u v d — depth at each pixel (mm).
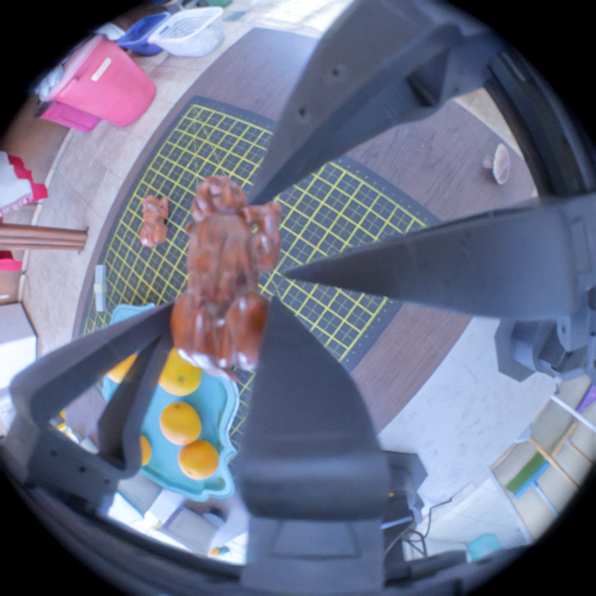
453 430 424
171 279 324
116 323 72
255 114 279
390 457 443
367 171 268
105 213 1230
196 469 284
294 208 287
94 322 366
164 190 312
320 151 64
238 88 279
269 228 98
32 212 1309
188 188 306
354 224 279
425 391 426
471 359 404
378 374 297
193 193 305
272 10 875
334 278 63
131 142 1149
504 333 378
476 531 1071
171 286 326
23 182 602
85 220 1271
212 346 78
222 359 79
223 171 295
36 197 723
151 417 364
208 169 298
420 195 263
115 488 51
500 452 407
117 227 333
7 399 1112
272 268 99
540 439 765
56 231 992
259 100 277
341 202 278
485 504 1039
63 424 1331
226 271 82
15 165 712
